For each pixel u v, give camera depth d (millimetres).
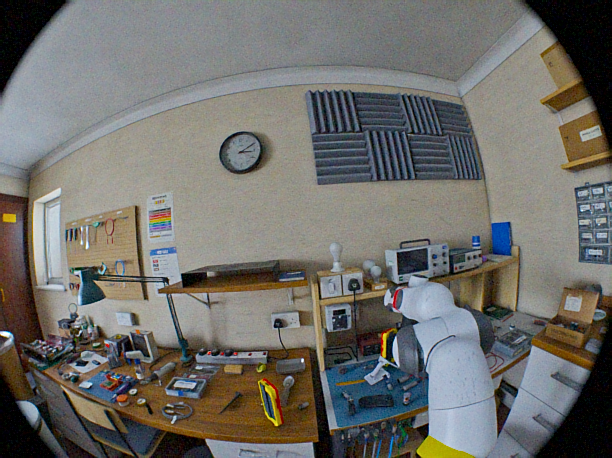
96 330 1076
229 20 650
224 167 1100
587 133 245
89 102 823
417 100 1110
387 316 1119
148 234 1129
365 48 895
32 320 1031
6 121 428
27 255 1116
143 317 1122
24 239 1088
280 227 1129
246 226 1129
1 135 473
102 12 334
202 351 978
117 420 442
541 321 603
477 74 877
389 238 1126
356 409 577
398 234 1126
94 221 1111
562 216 540
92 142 1145
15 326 782
